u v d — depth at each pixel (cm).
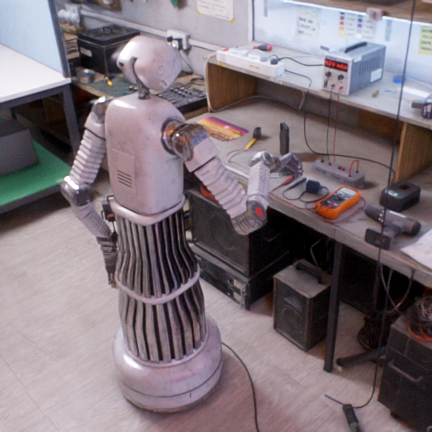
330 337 228.4
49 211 363.8
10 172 362.5
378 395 213.2
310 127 266.0
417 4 193.7
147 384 214.5
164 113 169.3
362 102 211.9
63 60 315.6
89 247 327.3
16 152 359.3
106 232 215.0
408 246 179.5
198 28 321.8
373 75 224.3
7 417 228.3
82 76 331.6
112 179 186.5
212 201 263.9
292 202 209.4
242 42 299.1
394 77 227.9
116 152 178.0
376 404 225.2
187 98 292.9
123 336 228.5
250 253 258.6
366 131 259.3
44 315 279.4
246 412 224.9
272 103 294.1
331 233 196.6
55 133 425.7
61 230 344.1
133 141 170.1
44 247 329.5
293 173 213.0
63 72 320.5
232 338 259.9
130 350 221.4
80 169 191.9
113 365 249.3
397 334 191.2
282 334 258.2
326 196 211.9
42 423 225.0
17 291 296.3
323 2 214.0
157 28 351.9
